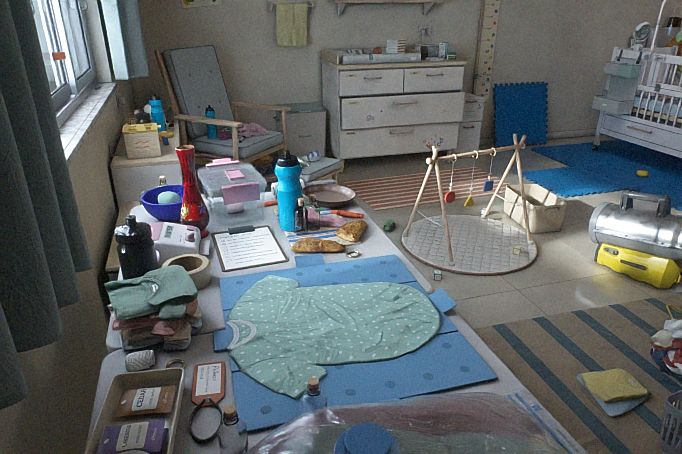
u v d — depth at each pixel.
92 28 2.753
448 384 0.850
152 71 3.966
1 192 0.571
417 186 3.974
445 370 0.882
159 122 2.865
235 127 3.248
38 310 0.637
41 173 0.665
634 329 2.253
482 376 0.868
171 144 2.698
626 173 4.249
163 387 0.830
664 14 5.136
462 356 0.916
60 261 0.714
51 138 0.735
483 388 0.851
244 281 1.160
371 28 4.330
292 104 4.281
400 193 3.831
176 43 3.936
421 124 4.269
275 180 3.978
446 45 4.247
